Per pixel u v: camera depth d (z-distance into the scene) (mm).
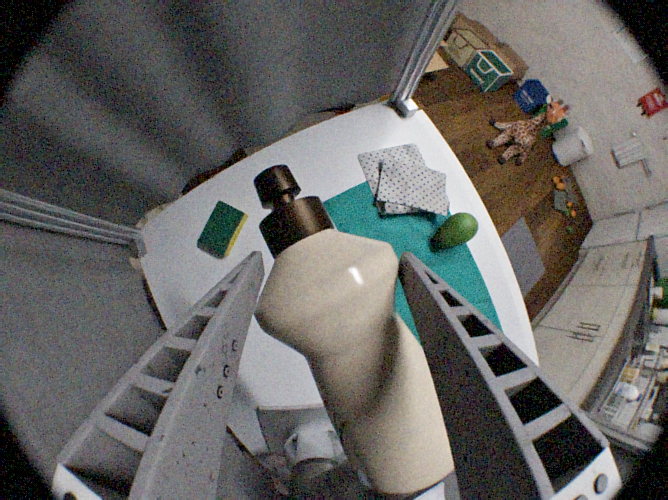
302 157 410
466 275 415
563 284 1380
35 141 76
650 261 527
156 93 175
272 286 83
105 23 54
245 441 357
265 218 93
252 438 359
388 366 81
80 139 134
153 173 292
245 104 282
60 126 97
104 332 220
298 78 302
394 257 90
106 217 286
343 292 72
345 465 217
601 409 389
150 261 373
